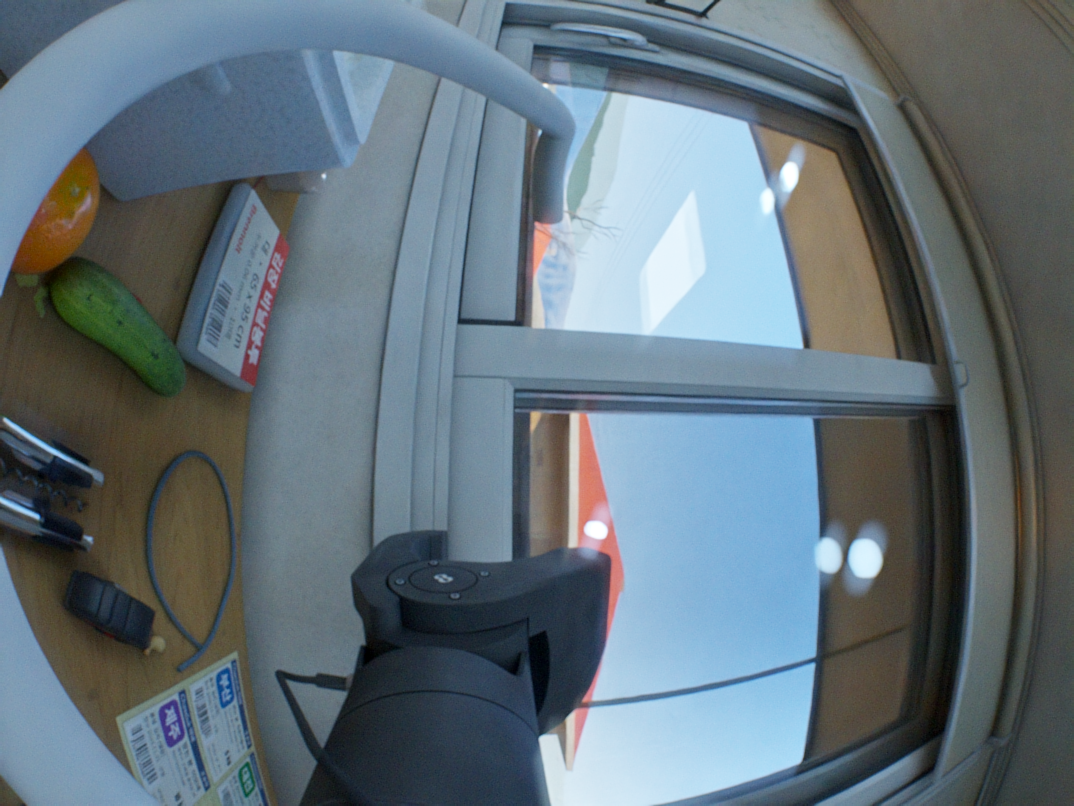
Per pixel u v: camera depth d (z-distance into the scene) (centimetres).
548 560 18.5
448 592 14.3
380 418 48.8
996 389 67.0
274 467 46.1
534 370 56.0
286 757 36.5
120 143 14.4
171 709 21.5
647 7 79.2
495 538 50.4
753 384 60.8
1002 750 47.9
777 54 85.2
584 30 78.2
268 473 45.8
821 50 92.5
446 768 6.9
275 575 43.0
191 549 31.3
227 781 24.8
